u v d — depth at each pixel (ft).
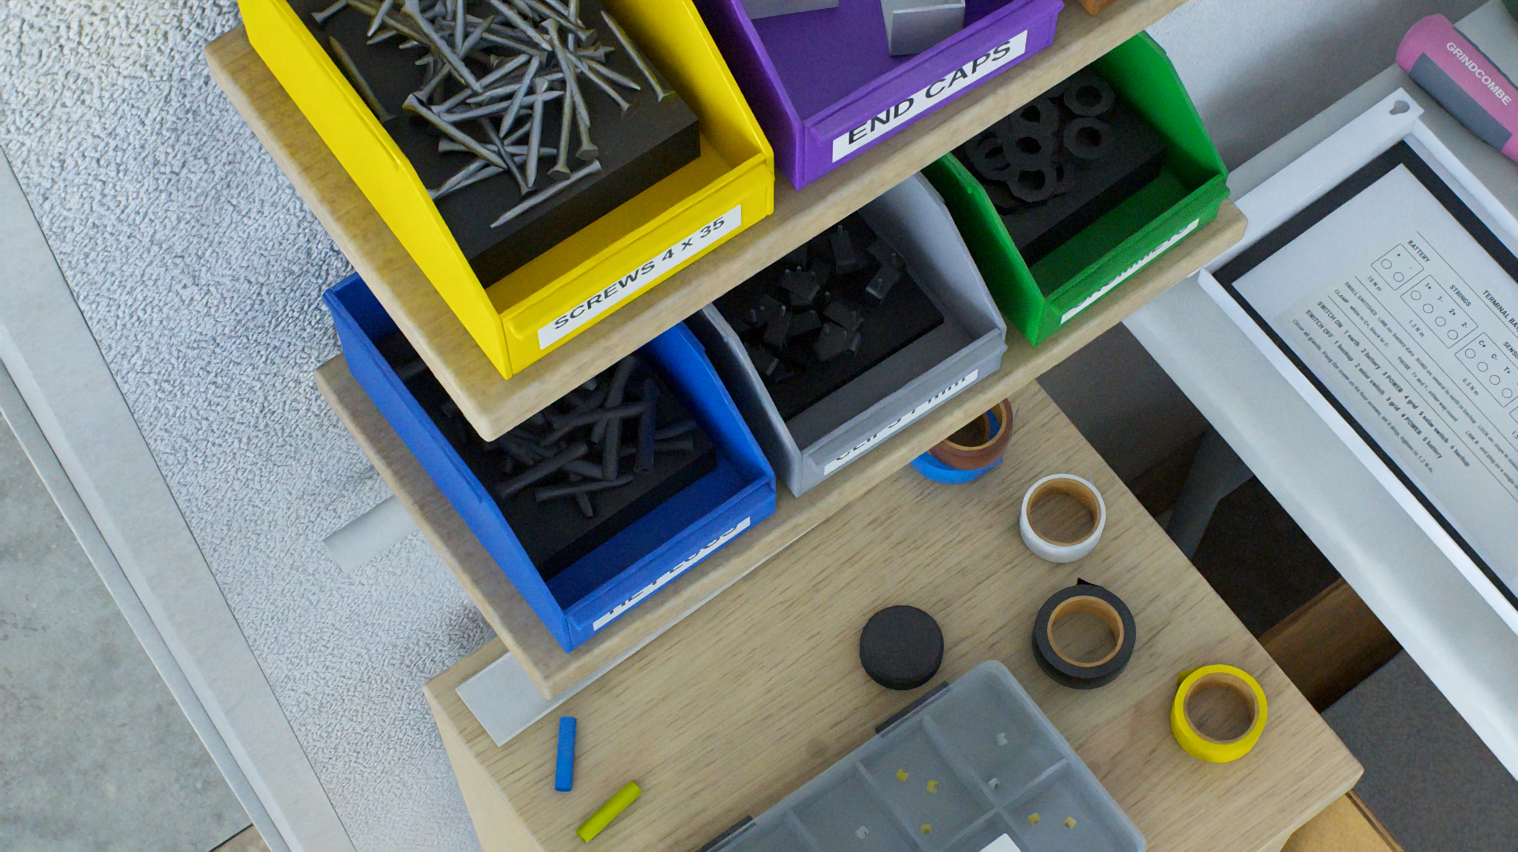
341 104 2.800
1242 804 4.784
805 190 2.981
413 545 4.643
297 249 3.640
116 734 7.228
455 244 2.742
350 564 4.200
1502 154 5.198
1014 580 4.966
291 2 2.978
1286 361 4.947
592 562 3.699
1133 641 4.850
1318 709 7.250
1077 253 3.900
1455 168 5.147
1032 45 3.034
